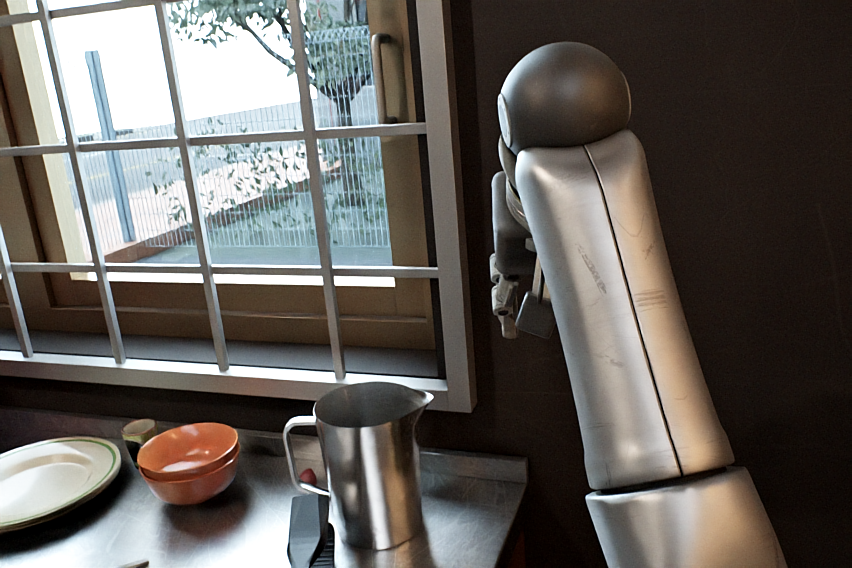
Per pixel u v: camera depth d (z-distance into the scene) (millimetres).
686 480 350
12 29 1108
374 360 1005
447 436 958
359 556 815
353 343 1063
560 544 951
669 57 736
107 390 1136
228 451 923
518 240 496
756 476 837
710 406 367
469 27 791
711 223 771
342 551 826
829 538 831
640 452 352
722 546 333
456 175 822
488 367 908
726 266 779
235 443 942
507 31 780
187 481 894
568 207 385
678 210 778
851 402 779
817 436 801
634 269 373
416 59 821
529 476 935
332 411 865
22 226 1206
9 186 1189
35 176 1180
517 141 416
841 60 689
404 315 1035
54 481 1011
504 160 449
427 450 962
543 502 940
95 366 1084
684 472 346
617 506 353
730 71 722
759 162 738
